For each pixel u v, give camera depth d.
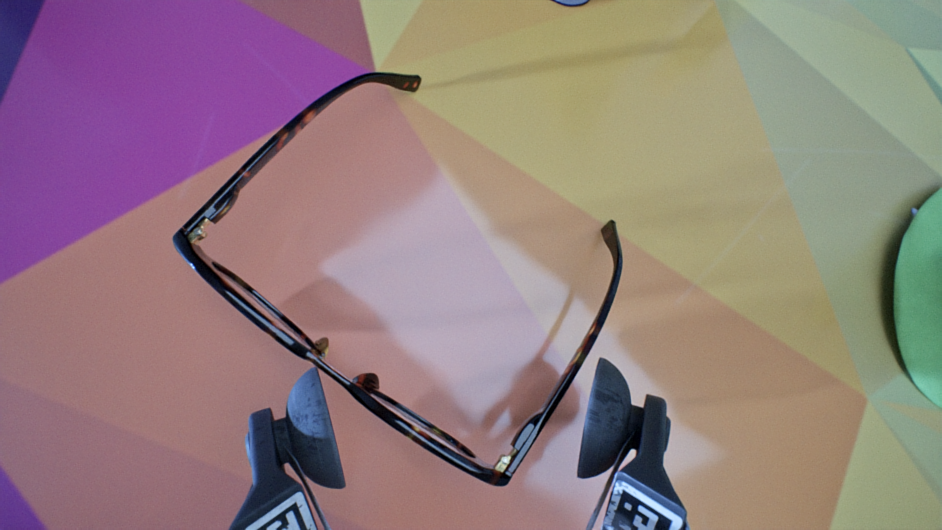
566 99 0.235
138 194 0.202
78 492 0.181
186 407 0.190
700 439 0.214
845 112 0.254
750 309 0.228
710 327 0.224
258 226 0.206
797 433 0.220
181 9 0.218
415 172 0.219
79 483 0.181
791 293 0.232
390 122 0.222
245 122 0.213
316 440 0.145
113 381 0.189
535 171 0.226
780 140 0.246
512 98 0.232
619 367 0.215
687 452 0.212
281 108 0.216
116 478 0.183
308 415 0.147
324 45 0.224
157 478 0.185
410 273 0.211
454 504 0.196
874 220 0.245
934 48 0.270
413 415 0.198
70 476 0.181
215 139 0.210
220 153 0.209
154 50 0.214
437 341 0.207
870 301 0.237
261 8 0.223
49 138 0.201
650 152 0.236
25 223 0.195
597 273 0.221
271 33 0.222
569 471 0.204
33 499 0.178
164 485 0.185
